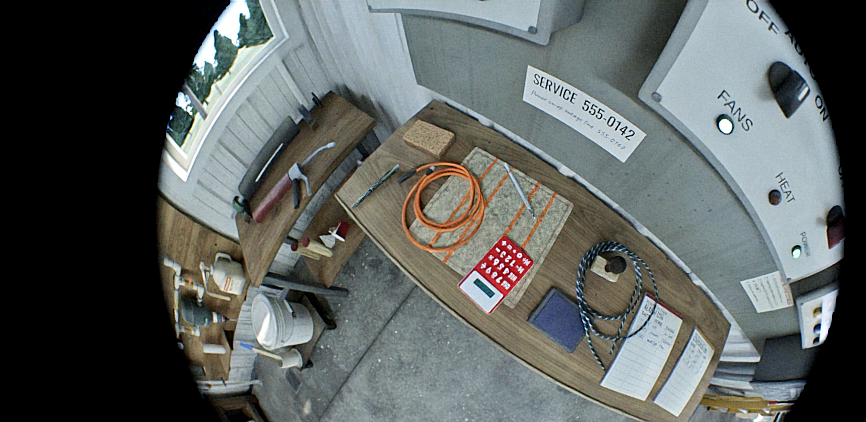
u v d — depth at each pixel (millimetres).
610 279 403
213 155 305
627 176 343
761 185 90
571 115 324
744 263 234
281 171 618
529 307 396
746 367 273
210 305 357
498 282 393
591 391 339
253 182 506
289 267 1111
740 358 432
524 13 134
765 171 80
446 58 370
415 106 697
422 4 165
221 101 245
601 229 452
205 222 338
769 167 74
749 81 53
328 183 1187
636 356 355
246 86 328
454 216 440
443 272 408
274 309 677
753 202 106
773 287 177
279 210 564
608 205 498
